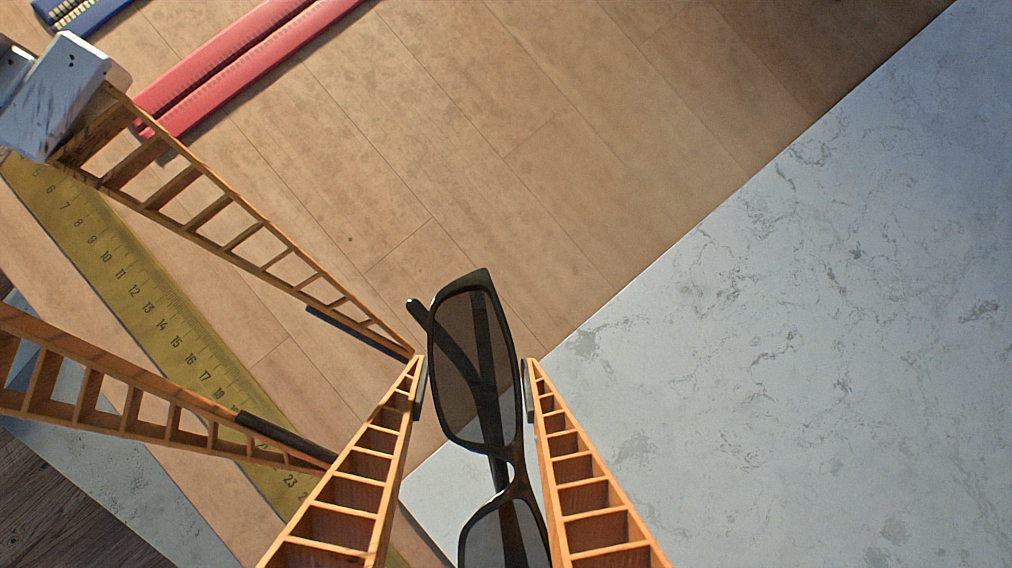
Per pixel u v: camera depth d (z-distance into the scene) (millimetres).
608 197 241
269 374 232
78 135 118
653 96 245
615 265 239
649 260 240
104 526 1084
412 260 237
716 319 236
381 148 240
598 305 238
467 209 239
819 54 249
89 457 850
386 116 241
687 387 234
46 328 125
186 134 238
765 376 235
